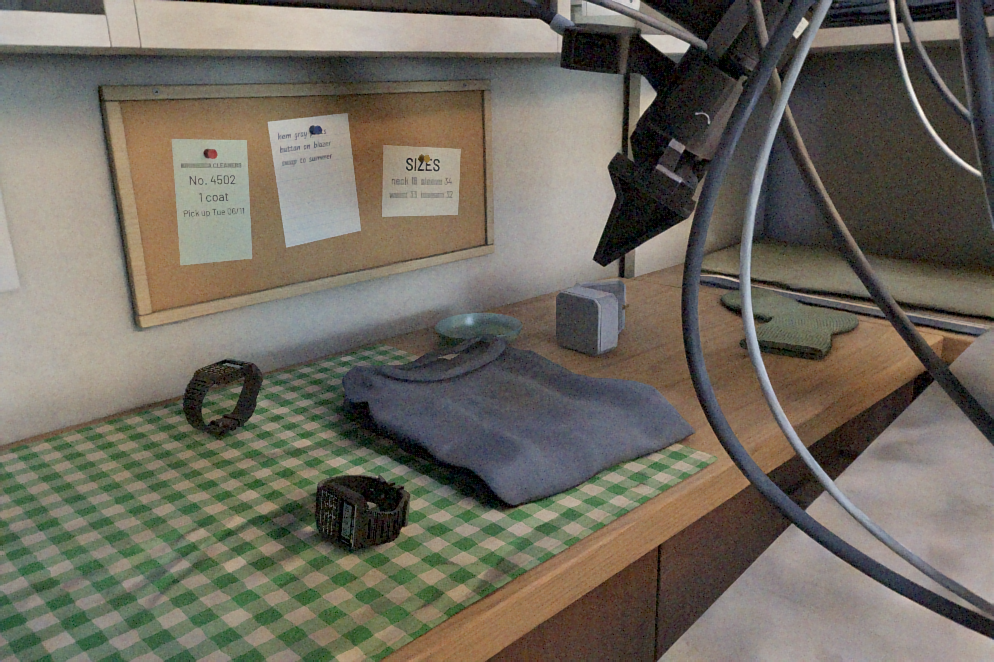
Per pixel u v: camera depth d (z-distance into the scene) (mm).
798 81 1362
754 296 1039
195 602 467
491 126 974
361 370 743
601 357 858
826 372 802
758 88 240
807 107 1360
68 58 664
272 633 439
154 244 730
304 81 809
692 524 640
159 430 698
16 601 474
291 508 566
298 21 625
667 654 374
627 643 602
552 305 1059
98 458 650
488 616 453
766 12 494
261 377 713
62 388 709
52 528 550
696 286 253
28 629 450
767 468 662
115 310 726
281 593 473
